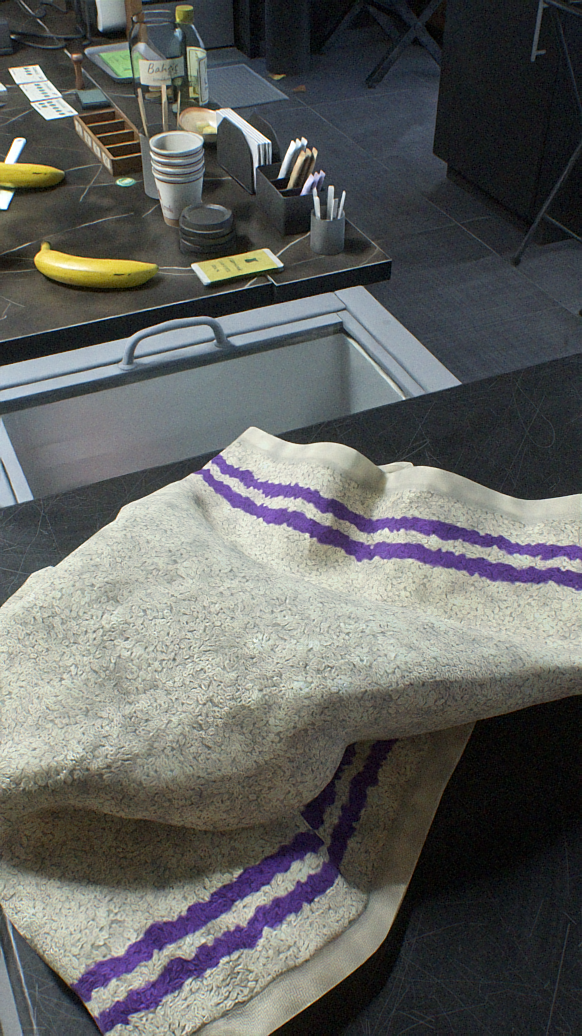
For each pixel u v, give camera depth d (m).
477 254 3.342
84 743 0.314
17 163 1.602
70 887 0.317
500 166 3.351
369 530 0.436
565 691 0.369
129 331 1.277
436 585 0.408
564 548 0.413
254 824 0.326
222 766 0.320
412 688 0.336
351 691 0.329
